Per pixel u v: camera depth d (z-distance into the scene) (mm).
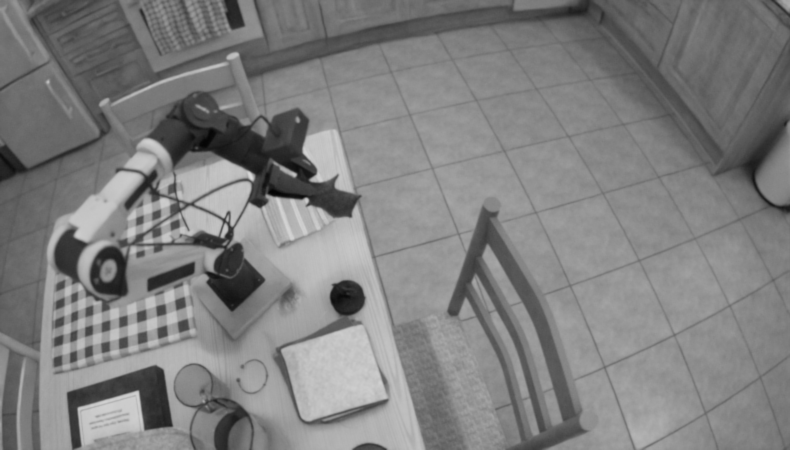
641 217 1710
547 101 2079
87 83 1967
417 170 1917
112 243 459
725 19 1378
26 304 1734
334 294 814
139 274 542
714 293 1499
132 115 1086
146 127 2246
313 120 2124
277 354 777
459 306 1065
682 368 1373
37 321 1683
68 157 2219
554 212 1758
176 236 926
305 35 2182
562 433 615
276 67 2370
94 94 2038
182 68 2117
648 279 1568
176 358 792
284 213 937
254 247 886
